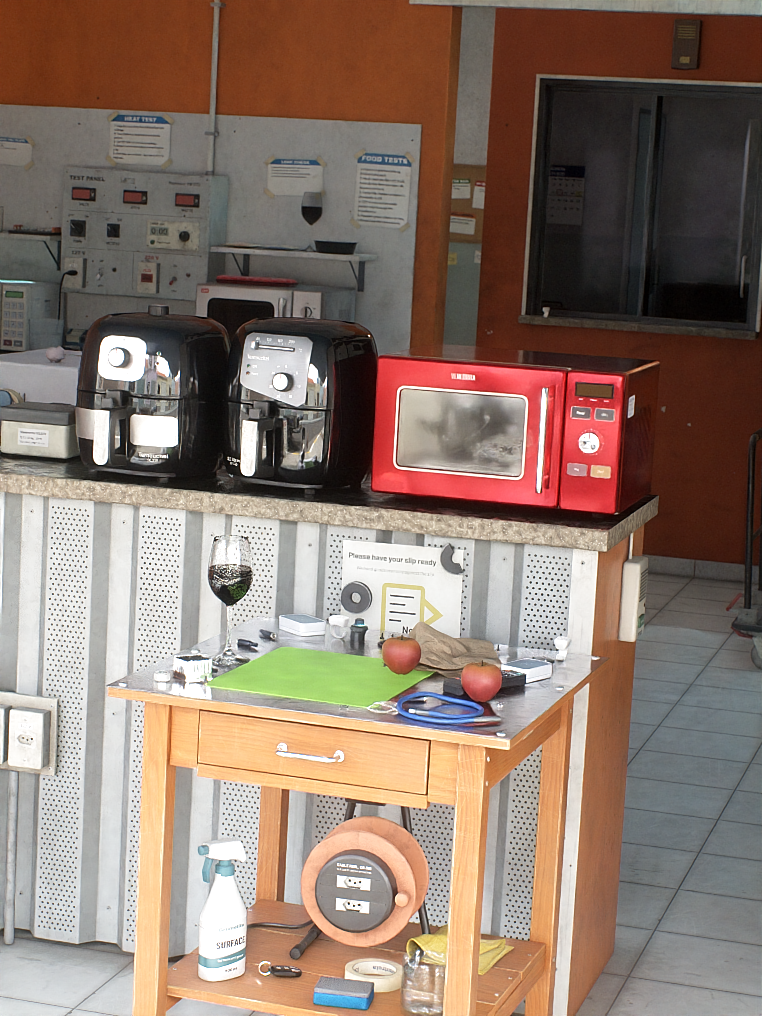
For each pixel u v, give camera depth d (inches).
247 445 174.44
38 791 184.23
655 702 286.04
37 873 185.04
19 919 187.64
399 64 333.24
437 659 159.51
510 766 152.47
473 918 145.39
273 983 156.49
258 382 176.22
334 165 337.27
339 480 177.86
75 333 346.25
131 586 180.89
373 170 335.58
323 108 337.33
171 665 156.77
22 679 184.85
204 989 154.65
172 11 342.16
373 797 147.08
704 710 283.10
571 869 171.97
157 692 148.65
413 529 170.72
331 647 165.51
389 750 146.17
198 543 178.66
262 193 340.98
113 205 340.04
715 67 368.81
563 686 156.84
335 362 175.48
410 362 173.05
